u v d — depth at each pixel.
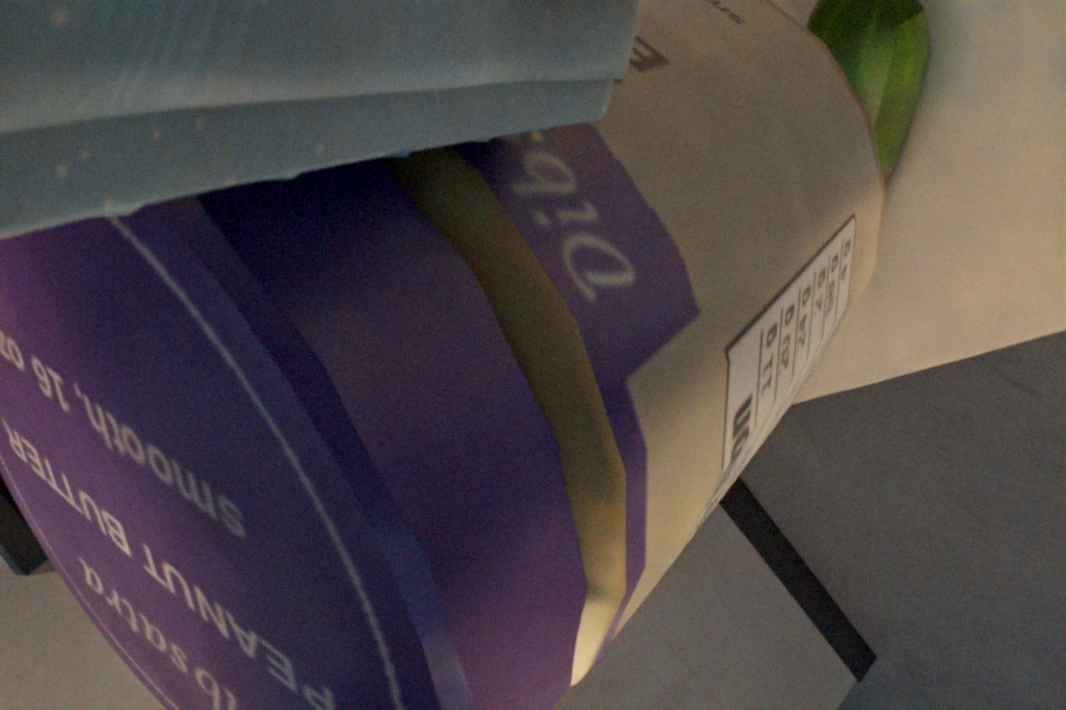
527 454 0.057
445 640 0.051
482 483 0.053
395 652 0.054
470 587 0.053
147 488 0.068
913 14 0.221
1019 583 1.655
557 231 0.065
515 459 0.056
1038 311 0.277
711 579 2.123
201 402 0.055
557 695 0.069
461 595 0.052
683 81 0.090
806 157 0.103
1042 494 1.466
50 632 0.903
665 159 0.080
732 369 0.083
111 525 0.079
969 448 1.543
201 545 0.066
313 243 0.051
